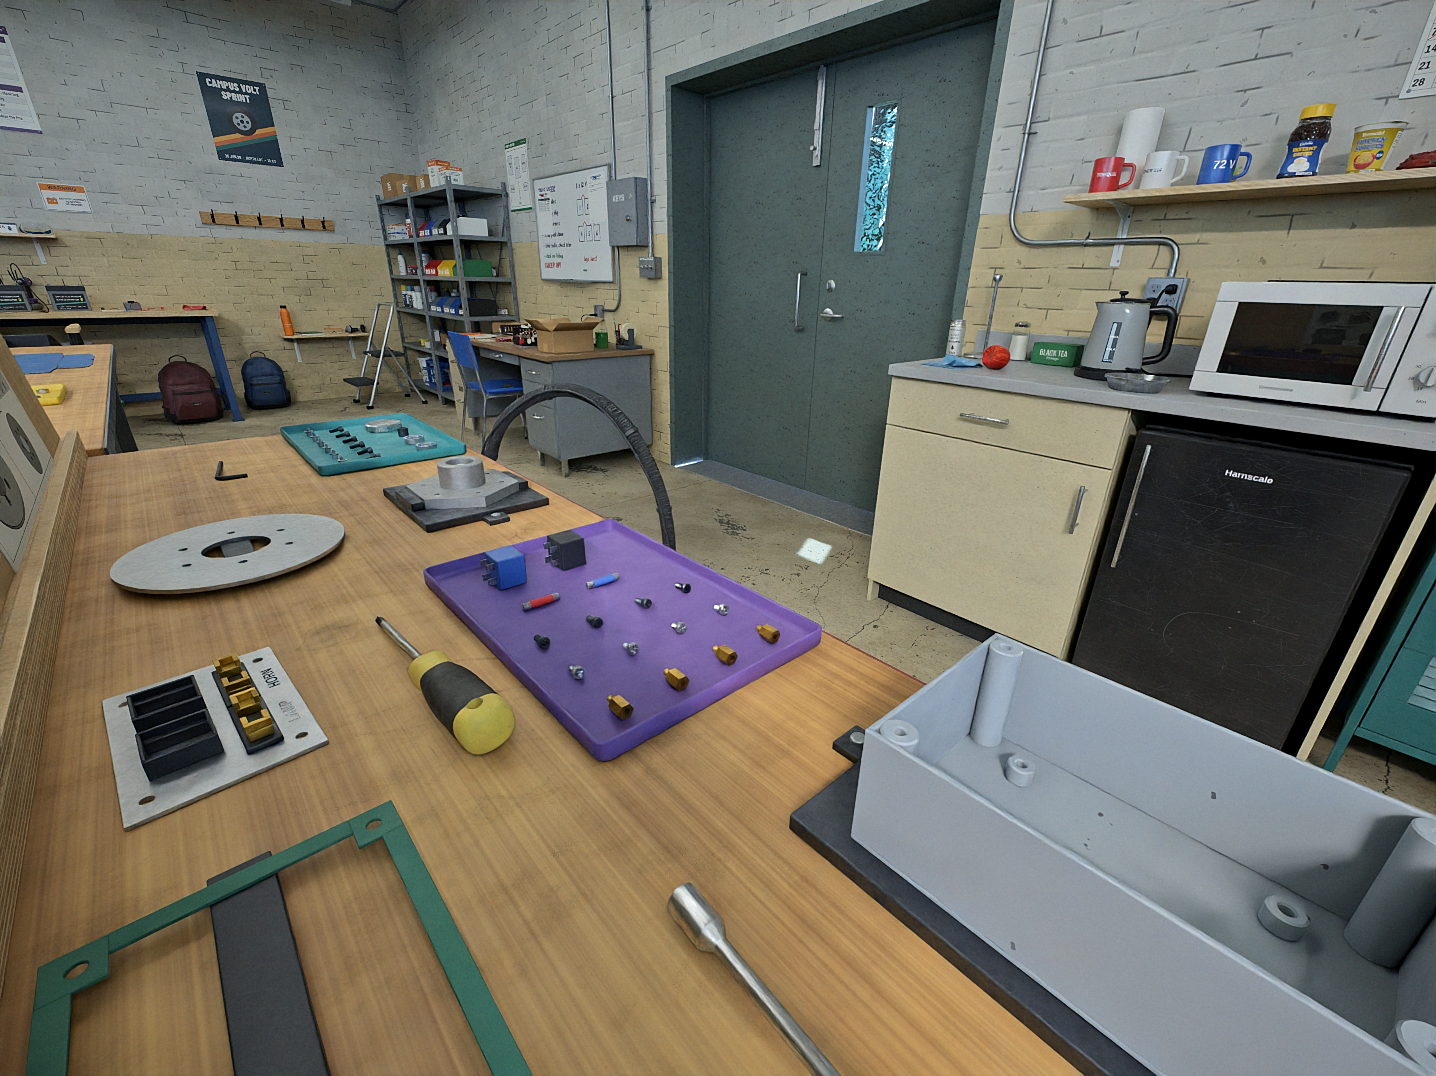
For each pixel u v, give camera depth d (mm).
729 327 3781
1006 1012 236
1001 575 1966
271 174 5270
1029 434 1793
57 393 1323
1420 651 1395
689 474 3940
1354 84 1549
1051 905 224
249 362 5368
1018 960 241
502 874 287
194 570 542
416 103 5690
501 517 692
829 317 3209
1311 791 258
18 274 4510
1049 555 1837
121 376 5030
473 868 289
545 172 4378
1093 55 1921
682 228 3587
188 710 374
